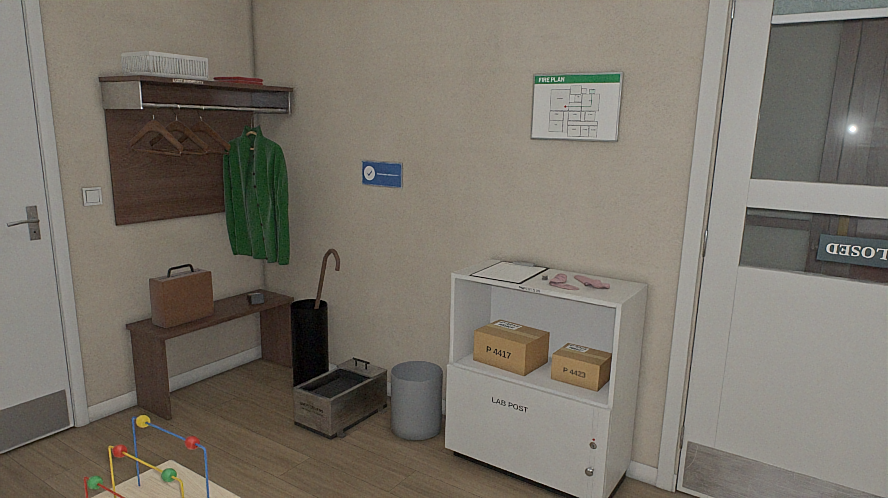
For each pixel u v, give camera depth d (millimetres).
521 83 2531
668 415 2412
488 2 2551
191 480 1624
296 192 3406
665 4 2168
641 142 2298
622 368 2227
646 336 2417
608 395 2289
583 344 2558
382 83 2937
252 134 3155
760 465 2262
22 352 2627
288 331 3554
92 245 2809
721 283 2230
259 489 2415
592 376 2316
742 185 2134
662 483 2475
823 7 1907
